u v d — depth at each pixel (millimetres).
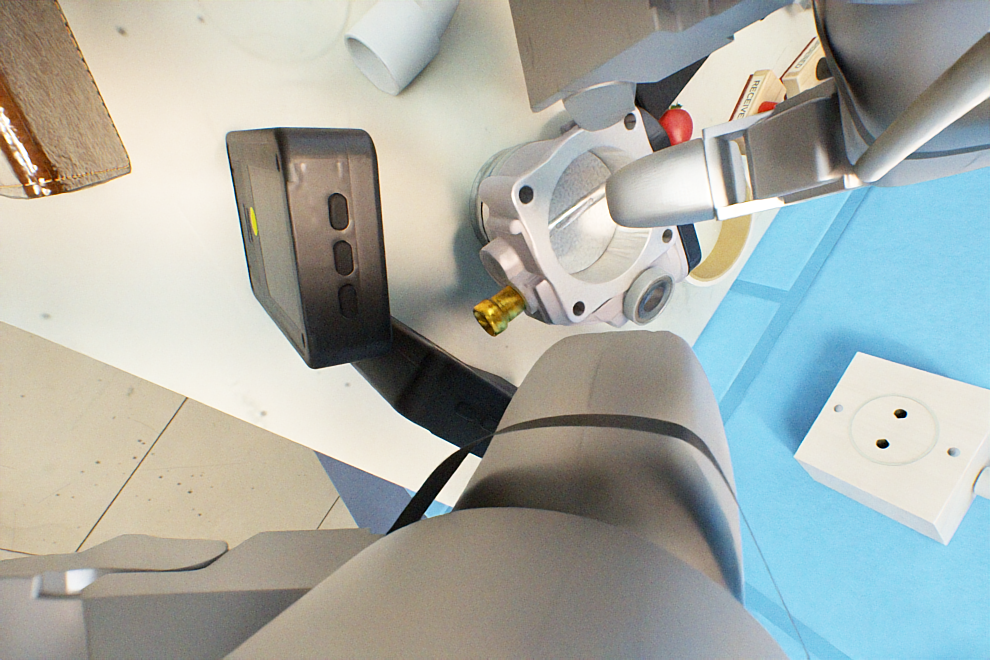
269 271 198
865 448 296
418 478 335
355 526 1346
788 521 344
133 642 75
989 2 59
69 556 92
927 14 61
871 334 366
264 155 163
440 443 336
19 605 84
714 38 94
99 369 952
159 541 93
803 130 132
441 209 290
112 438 995
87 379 946
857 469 293
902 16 62
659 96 327
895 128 63
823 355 380
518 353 349
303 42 231
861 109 84
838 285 398
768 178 145
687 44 94
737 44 374
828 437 310
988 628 265
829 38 78
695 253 301
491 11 272
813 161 131
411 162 273
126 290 223
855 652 292
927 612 281
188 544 91
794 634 314
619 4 88
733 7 82
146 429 1021
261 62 225
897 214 395
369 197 156
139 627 75
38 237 203
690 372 90
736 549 71
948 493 264
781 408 382
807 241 433
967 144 85
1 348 871
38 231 203
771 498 357
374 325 169
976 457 267
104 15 195
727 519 71
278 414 274
